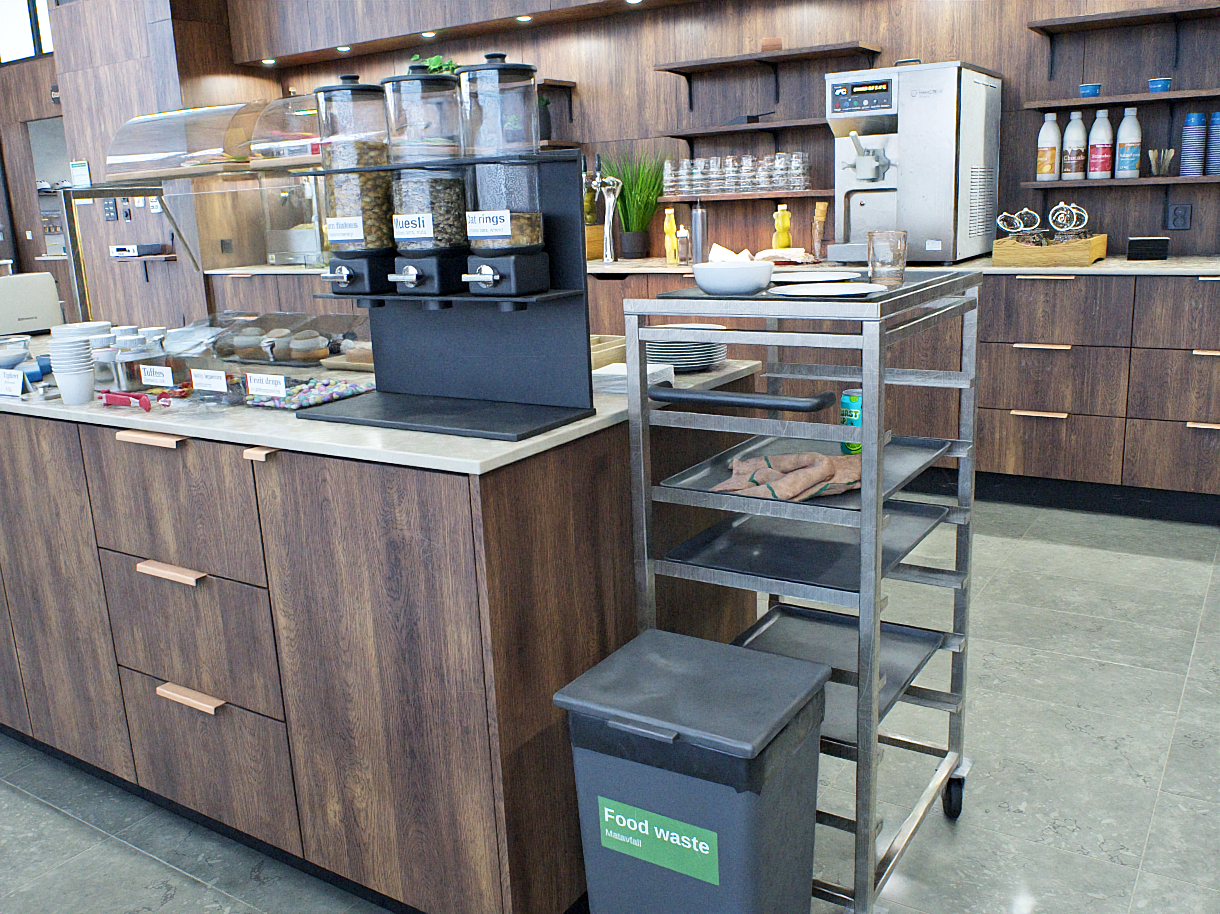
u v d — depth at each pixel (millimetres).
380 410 1743
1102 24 4080
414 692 1613
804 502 1575
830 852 2016
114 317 8352
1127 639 2876
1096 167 4107
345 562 1633
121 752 2154
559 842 1696
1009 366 3987
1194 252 4206
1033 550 3604
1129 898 1838
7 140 10990
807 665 1510
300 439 1611
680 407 1901
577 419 1643
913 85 4003
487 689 1524
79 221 8331
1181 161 4028
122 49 7578
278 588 1741
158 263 7888
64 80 8040
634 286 4811
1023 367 3960
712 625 2093
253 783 1911
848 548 1795
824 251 5052
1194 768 2232
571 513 1639
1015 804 2139
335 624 1680
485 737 1549
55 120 11561
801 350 4435
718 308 1539
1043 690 2613
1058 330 3863
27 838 2171
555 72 5644
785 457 1733
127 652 2051
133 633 2023
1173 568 3376
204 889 1985
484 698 1532
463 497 1466
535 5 5201
